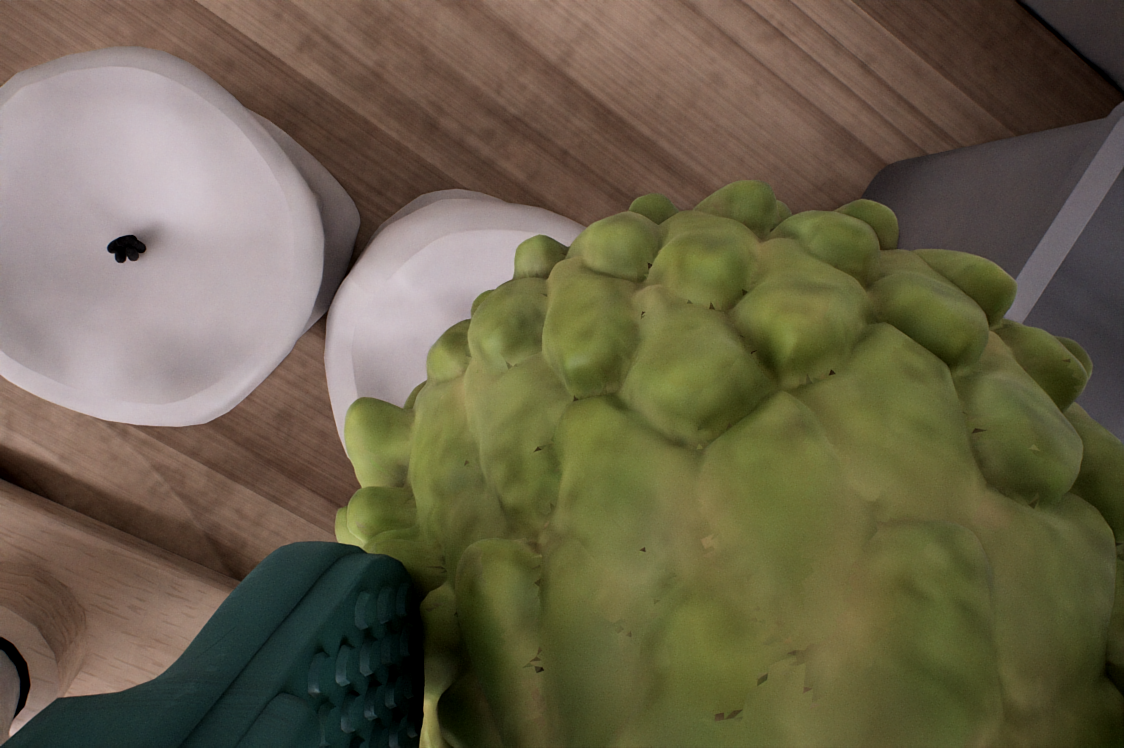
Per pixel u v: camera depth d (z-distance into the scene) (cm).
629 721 6.3
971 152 23.0
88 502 25.5
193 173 17.9
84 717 5.8
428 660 9.0
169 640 25.3
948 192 22.8
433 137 25.4
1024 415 7.8
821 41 26.8
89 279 18.3
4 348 17.6
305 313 18.8
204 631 6.8
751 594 6.5
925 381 8.0
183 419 18.4
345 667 7.0
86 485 25.4
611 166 26.3
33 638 22.3
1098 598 7.2
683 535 7.1
